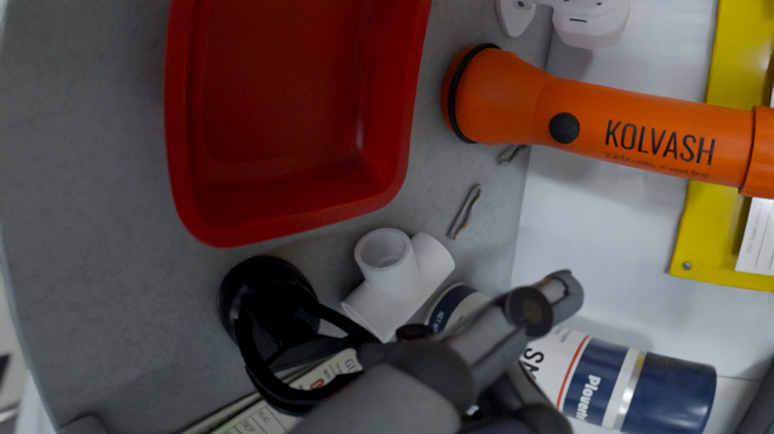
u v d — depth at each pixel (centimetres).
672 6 32.6
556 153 32.9
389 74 14.3
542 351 17.7
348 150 13.6
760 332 25.1
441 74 20.4
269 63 9.8
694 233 27.5
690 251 27.3
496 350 6.6
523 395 6.2
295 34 10.8
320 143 12.2
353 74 13.8
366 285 13.3
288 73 10.6
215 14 7.4
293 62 10.8
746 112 18.2
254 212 7.4
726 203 27.3
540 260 31.4
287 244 10.2
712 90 29.3
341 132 13.3
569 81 20.9
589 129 18.7
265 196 8.5
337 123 13.1
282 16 10.2
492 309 8.0
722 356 25.4
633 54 32.7
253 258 8.2
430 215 20.1
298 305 8.9
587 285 29.9
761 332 25.1
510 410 5.6
